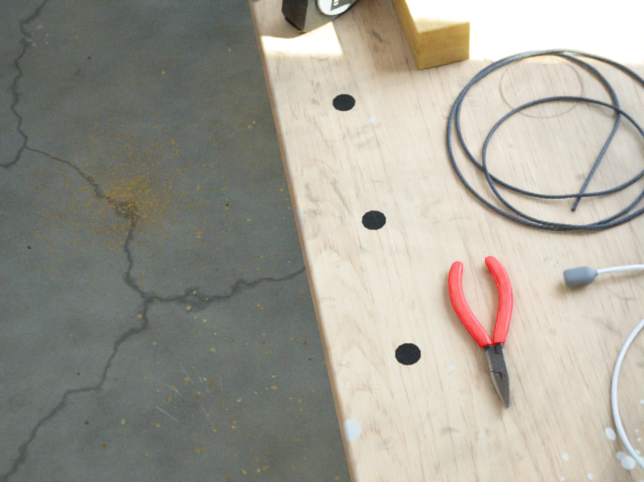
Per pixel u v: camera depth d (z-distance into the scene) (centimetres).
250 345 209.4
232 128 233.6
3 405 205.9
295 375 206.0
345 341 104.6
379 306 106.2
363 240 109.8
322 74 119.9
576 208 110.4
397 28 122.5
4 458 200.9
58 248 221.6
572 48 120.0
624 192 111.0
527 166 113.0
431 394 101.6
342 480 196.0
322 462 197.7
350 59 120.7
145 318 213.2
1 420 204.5
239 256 218.7
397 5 121.9
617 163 112.7
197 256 219.2
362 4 124.4
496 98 117.3
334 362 103.6
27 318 214.4
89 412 204.4
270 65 120.8
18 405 205.8
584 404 100.5
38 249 221.7
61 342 211.6
